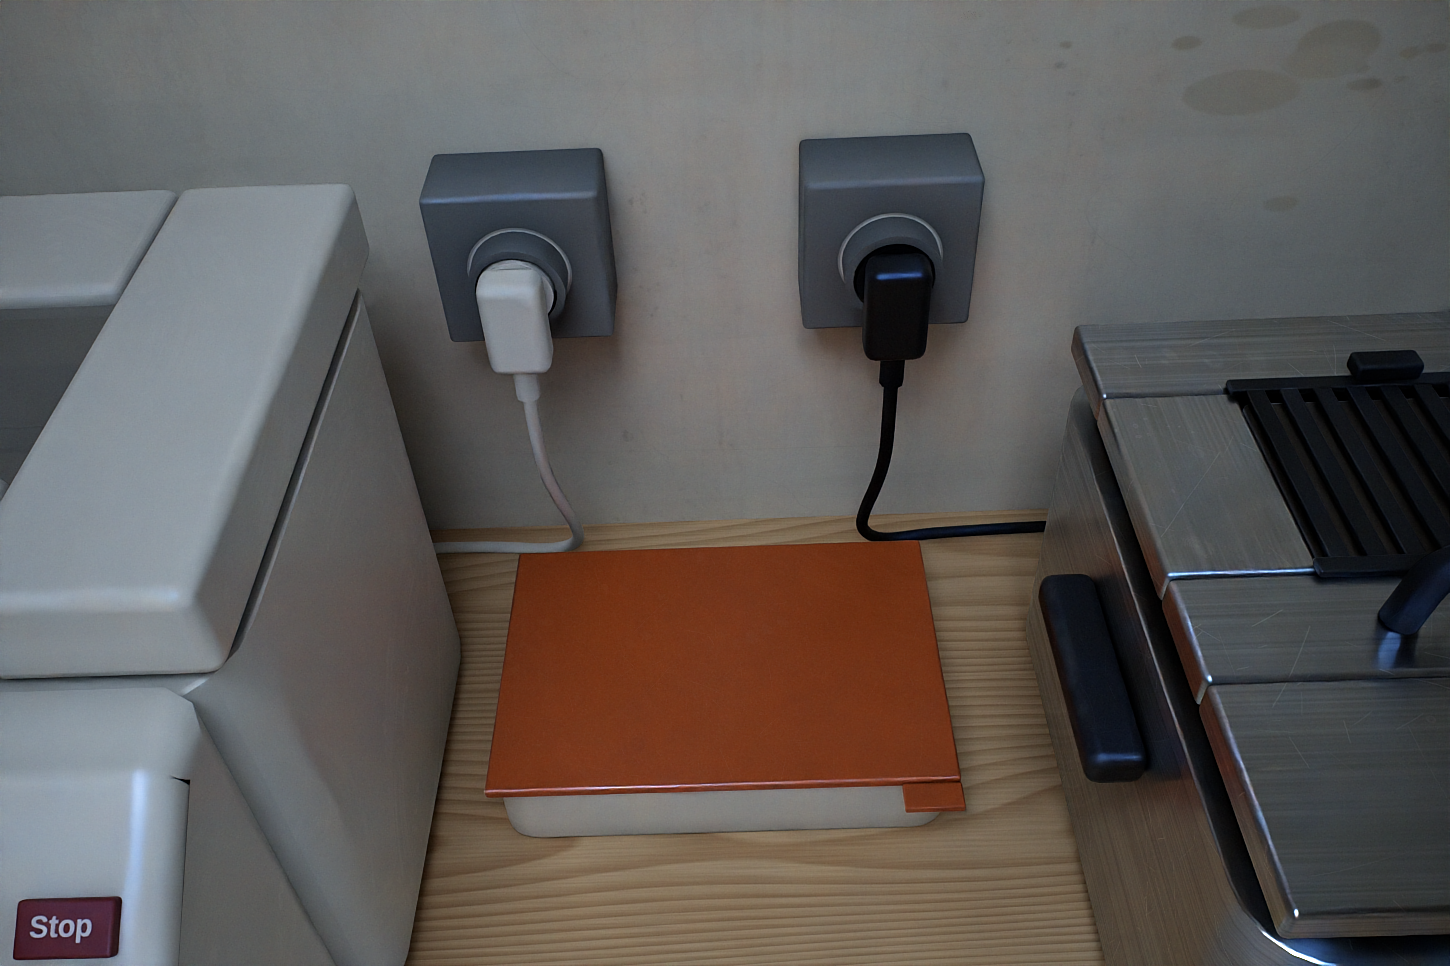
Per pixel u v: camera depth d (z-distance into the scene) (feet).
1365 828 1.248
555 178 1.922
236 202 1.688
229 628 1.257
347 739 1.611
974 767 2.118
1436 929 1.204
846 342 2.268
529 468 2.476
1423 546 1.538
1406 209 2.087
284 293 1.524
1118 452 1.678
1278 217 2.095
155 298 1.527
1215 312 2.229
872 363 2.302
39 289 1.557
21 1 1.825
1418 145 2.006
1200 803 1.397
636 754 1.966
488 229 1.927
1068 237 2.119
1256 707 1.359
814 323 2.056
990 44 1.883
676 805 1.973
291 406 1.452
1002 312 2.225
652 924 1.935
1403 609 1.406
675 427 2.405
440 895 1.985
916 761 1.936
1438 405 1.691
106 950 1.125
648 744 1.978
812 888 1.968
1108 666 1.662
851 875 1.982
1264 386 1.732
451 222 1.918
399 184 2.038
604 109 1.950
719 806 1.976
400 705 1.861
